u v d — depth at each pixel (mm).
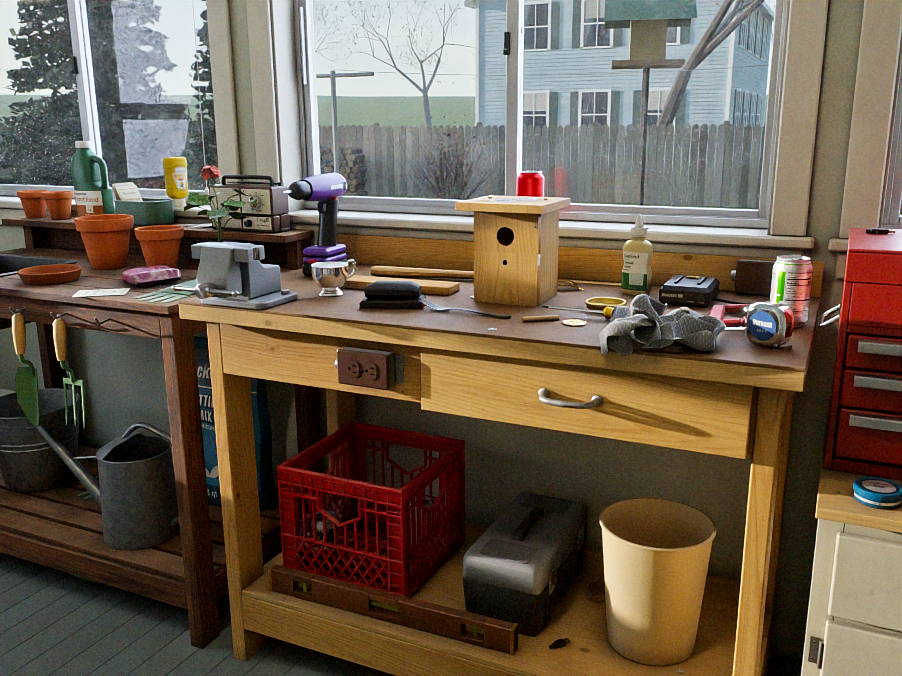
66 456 2239
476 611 1790
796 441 1858
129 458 2264
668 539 1773
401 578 1856
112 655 2007
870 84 1628
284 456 2516
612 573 1648
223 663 1974
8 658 1999
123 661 1985
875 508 1279
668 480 2008
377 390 1637
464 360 1517
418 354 1578
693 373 1315
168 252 2190
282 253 2295
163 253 2184
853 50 1641
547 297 1724
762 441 1337
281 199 2196
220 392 1817
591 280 1935
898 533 1275
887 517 1250
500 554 1762
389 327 1539
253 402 2269
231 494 1872
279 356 1723
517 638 1702
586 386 1426
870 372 1348
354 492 1850
